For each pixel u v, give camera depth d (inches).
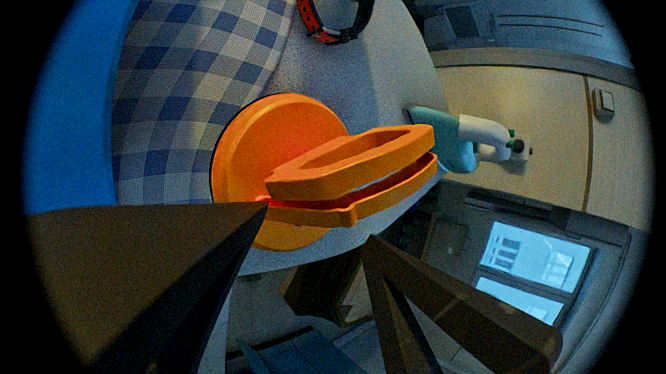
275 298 47.93
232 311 39.02
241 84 4.30
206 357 9.48
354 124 7.40
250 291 42.20
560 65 10.82
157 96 2.97
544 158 14.14
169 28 2.61
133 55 2.23
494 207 33.94
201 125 3.88
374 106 8.01
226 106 4.19
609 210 6.98
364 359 63.98
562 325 29.88
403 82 9.27
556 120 12.70
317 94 6.00
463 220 70.33
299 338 51.21
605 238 8.09
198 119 3.80
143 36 2.22
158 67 2.78
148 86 2.75
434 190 76.60
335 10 5.62
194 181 3.99
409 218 82.41
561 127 12.27
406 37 8.90
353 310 43.27
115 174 2.54
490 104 19.02
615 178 6.49
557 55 10.92
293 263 6.69
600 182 8.29
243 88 4.36
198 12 2.94
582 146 10.23
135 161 2.89
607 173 7.48
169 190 3.58
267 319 46.96
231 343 39.08
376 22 7.13
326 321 66.56
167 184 3.53
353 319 44.46
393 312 2.10
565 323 28.58
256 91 4.62
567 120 11.56
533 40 43.44
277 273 47.20
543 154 14.23
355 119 7.38
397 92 9.03
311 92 5.84
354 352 67.88
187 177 3.86
